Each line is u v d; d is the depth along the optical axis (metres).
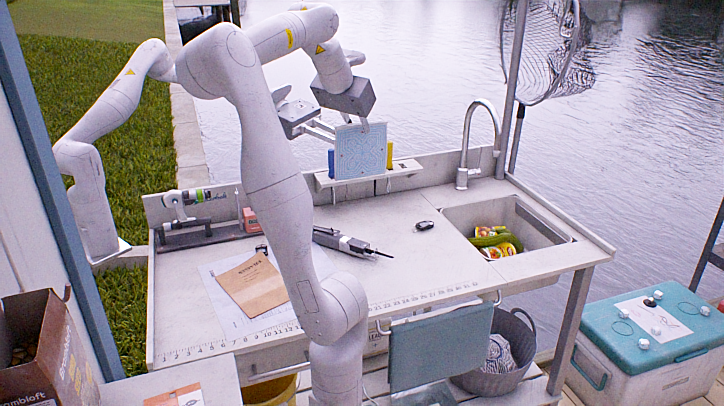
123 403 0.648
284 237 0.757
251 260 1.421
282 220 0.752
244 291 1.325
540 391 1.797
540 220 1.693
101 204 1.397
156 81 6.655
